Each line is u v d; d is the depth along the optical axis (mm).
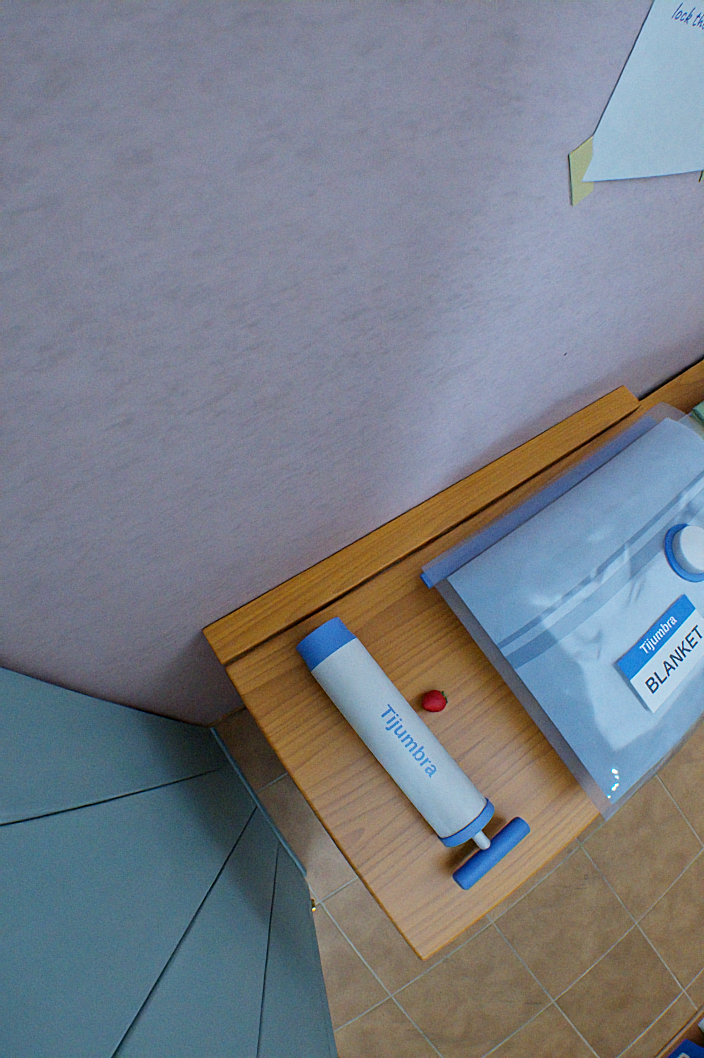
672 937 1153
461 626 575
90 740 394
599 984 1088
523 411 571
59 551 269
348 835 470
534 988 1080
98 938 209
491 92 171
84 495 245
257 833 913
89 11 84
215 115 129
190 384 228
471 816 438
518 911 1176
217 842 586
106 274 155
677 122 239
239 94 126
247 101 130
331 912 1139
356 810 481
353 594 576
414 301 274
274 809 1238
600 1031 1022
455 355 358
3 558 241
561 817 496
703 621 474
